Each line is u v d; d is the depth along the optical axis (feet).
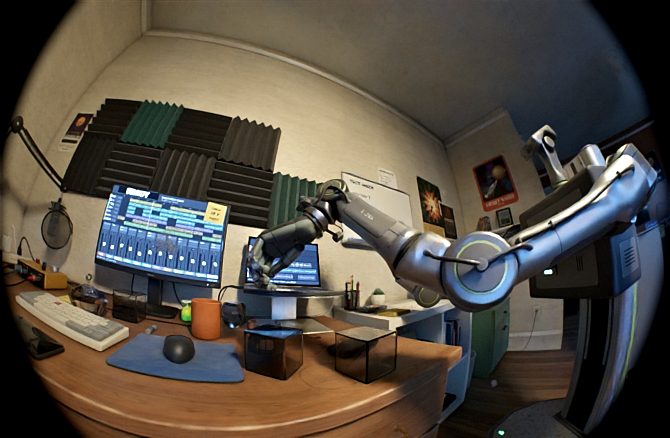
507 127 5.147
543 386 1.462
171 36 2.609
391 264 0.948
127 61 1.926
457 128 7.077
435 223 5.444
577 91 2.754
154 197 1.762
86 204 1.402
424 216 5.214
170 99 2.508
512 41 2.721
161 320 1.241
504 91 4.613
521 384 1.971
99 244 1.211
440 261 0.771
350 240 3.424
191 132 2.534
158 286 1.649
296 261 2.692
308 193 3.449
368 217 1.137
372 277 3.705
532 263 0.517
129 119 1.957
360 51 4.416
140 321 1.007
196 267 1.862
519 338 3.665
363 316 2.382
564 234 0.453
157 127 2.265
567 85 2.872
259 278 1.127
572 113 3.829
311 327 1.943
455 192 6.995
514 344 3.731
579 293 0.628
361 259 3.694
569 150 6.017
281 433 0.398
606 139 3.524
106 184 1.619
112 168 1.731
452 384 2.697
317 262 2.822
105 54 1.311
